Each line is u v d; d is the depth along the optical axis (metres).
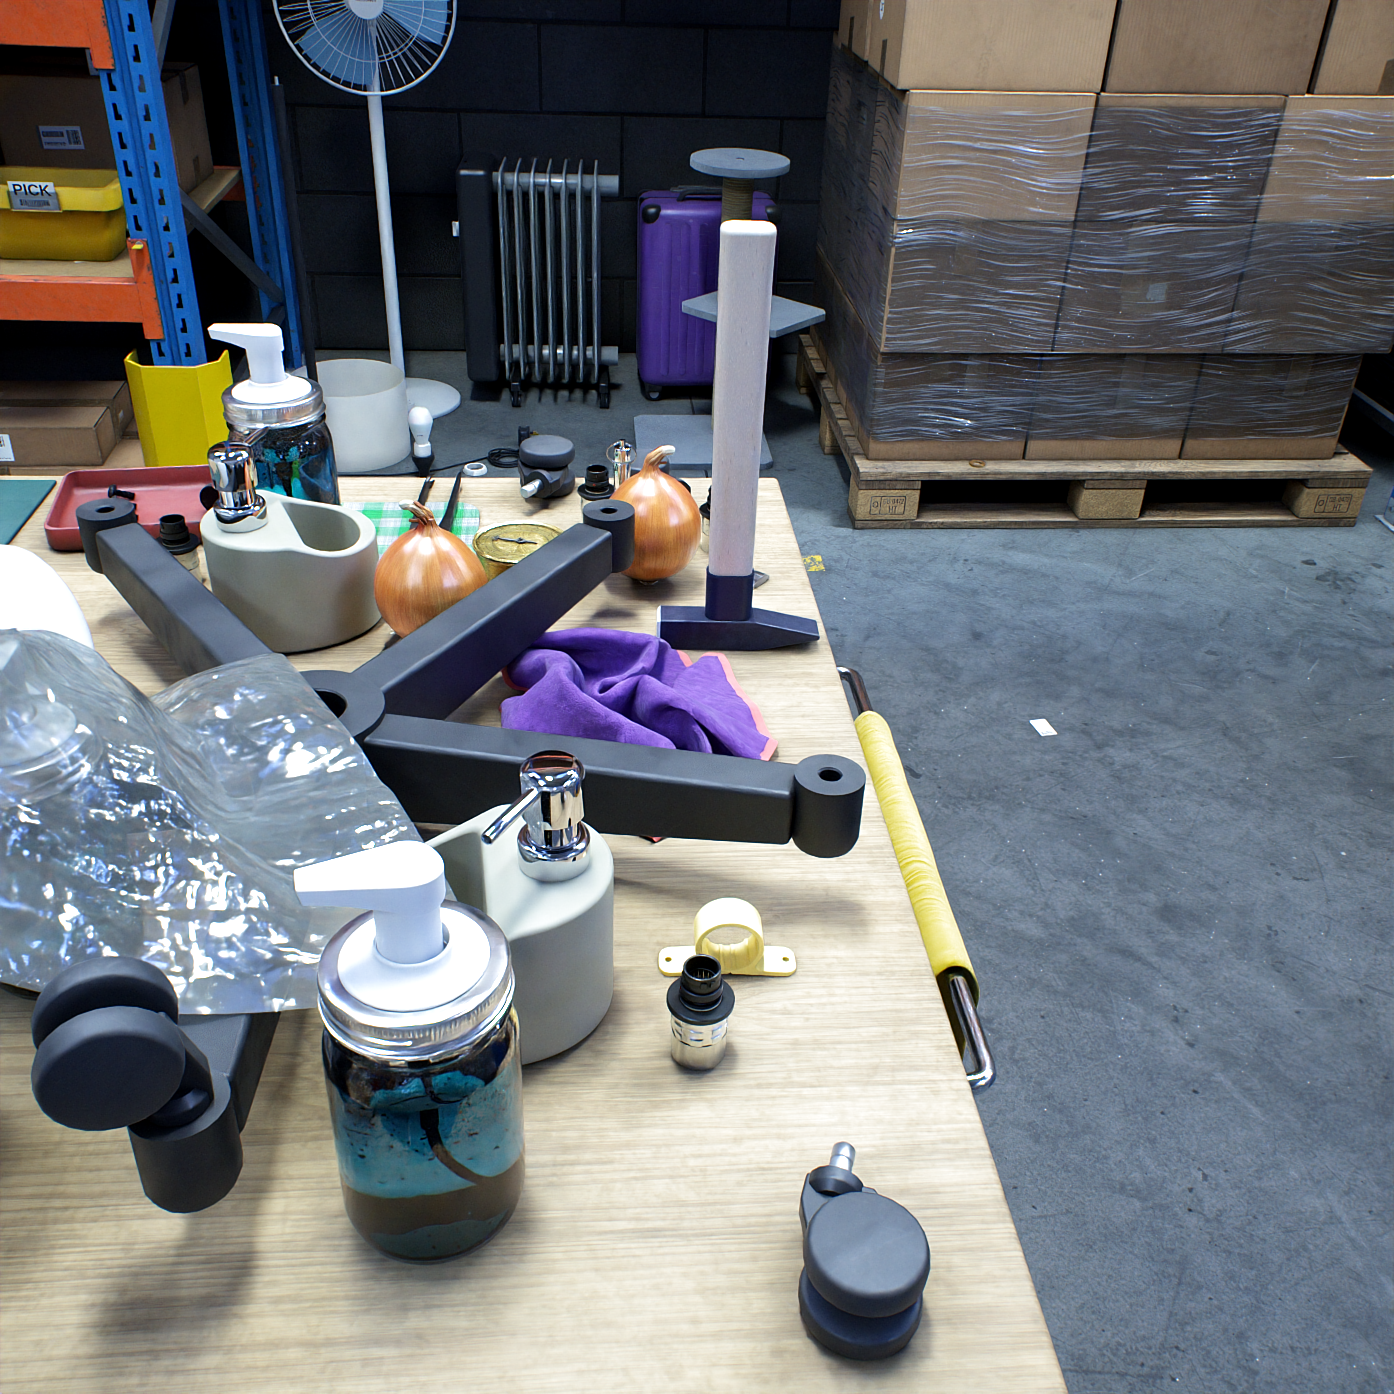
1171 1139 1.719
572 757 0.639
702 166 3.245
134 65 2.572
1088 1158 1.690
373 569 1.000
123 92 2.597
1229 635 2.826
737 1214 0.599
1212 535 3.235
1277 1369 1.468
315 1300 0.559
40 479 1.227
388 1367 0.536
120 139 2.679
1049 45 2.746
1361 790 2.373
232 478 0.935
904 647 2.741
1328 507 3.266
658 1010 0.700
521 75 3.801
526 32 3.747
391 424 3.386
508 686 0.959
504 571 0.939
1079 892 2.116
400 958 0.512
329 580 0.968
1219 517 3.270
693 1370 0.539
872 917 0.766
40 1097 0.480
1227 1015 1.905
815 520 3.239
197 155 3.486
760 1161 0.623
